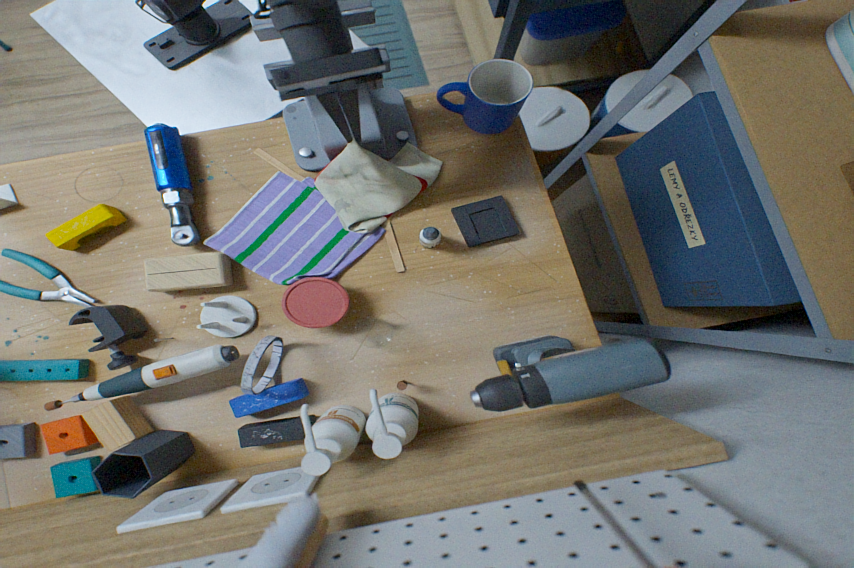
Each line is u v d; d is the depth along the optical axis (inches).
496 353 22.30
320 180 23.74
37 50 63.48
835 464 13.94
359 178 22.33
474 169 24.67
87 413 21.55
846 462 13.95
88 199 24.44
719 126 27.06
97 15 30.06
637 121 49.20
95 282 23.87
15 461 22.73
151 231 24.22
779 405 19.88
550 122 49.17
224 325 23.29
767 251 26.11
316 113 21.86
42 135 61.90
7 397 23.12
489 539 11.83
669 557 9.81
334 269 23.70
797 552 10.32
